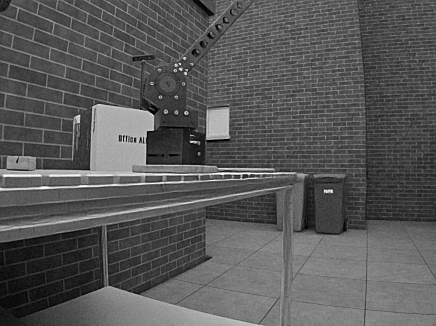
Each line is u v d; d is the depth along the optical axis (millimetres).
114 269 1897
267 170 936
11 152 1288
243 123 5474
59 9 1482
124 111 981
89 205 332
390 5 5351
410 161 5210
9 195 237
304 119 5005
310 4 4976
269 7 5303
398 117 5315
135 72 2087
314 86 4940
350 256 3108
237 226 4975
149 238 2233
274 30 5257
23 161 576
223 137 5576
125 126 985
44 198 270
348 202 4670
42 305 1395
